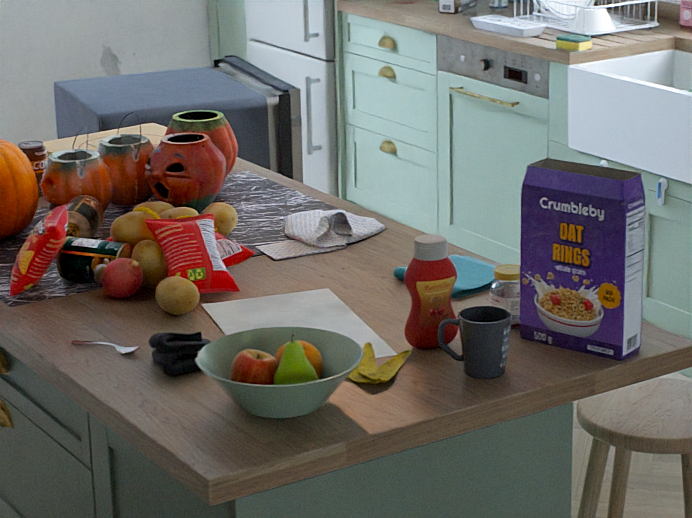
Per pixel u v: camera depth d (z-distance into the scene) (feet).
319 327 9.410
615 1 19.115
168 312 9.713
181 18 23.230
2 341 9.588
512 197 18.259
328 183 21.110
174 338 8.886
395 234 11.072
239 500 7.678
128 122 15.800
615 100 16.373
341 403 8.365
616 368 8.759
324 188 21.195
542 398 8.530
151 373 8.809
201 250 9.958
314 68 20.865
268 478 7.735
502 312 8.696
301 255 10.663
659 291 16.515
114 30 22.738
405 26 19.218
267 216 11.529
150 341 8.958
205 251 9.967
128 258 10.183
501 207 18.462
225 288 10.004
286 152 16.411
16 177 10.996
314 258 10.620
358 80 20.453
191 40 23.396
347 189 21.086
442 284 8.932
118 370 8.861
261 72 17.118
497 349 8.563
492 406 8.362
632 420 10.261
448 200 19.253
